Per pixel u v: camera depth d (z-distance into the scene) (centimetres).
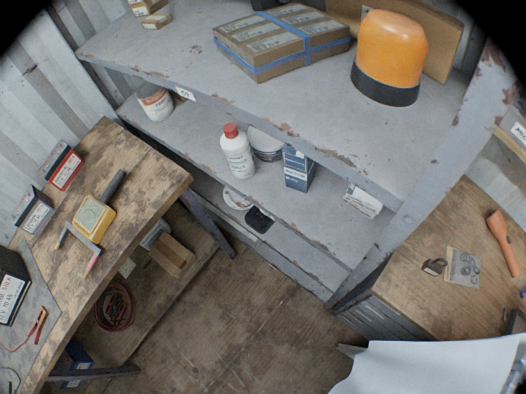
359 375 58.5
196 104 92.9
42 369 67.0
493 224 51.9
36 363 68.0
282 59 38.7
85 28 66.9
